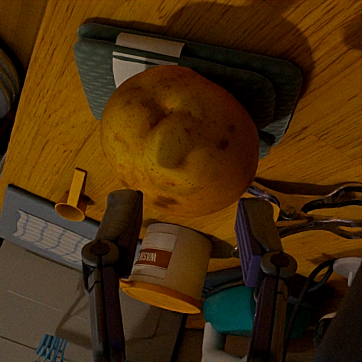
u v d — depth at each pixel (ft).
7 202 2.003
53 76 1.017
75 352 3.052
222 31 0.751
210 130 0.616
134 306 3.341
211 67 0.752
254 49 0.769
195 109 0.622
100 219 1.917
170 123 0.614
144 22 0.781
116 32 0.785
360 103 0.812
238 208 0.564
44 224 2.145
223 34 0.757
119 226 0.492
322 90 0.813
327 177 1.088
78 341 3.085
